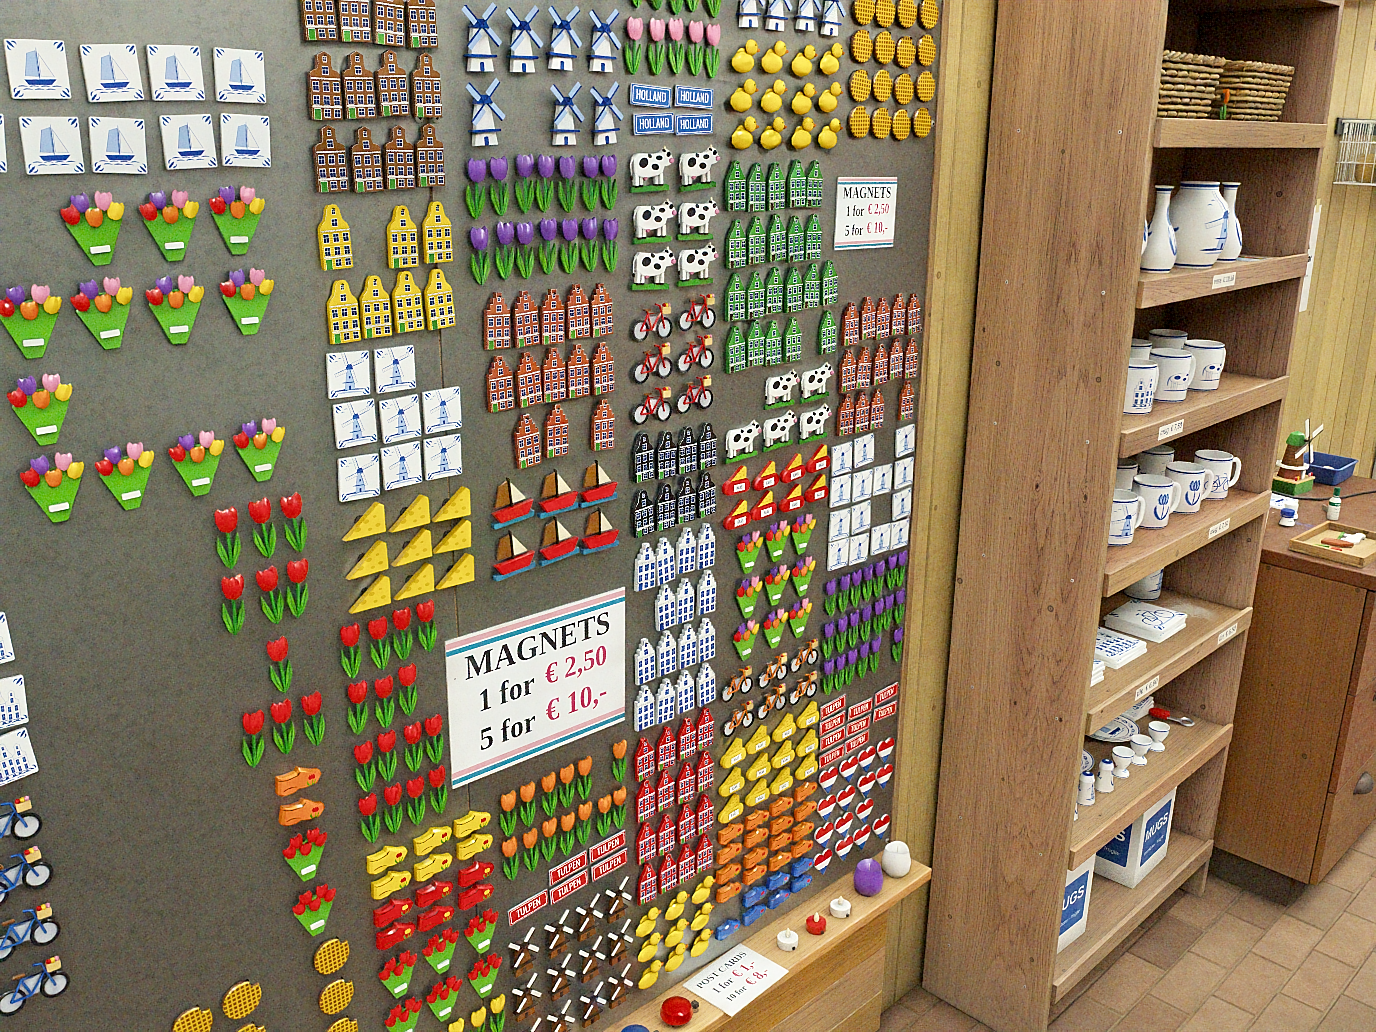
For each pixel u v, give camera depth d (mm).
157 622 1246
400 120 1309
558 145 1463
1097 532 2120
